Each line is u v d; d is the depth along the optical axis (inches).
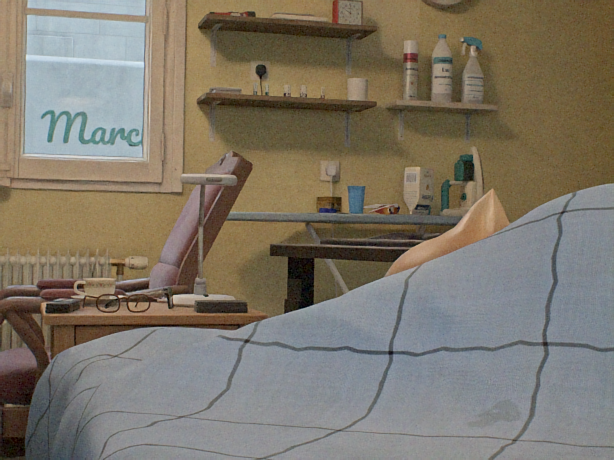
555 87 169.82
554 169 169.68
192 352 11.82
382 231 162.07
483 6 166.66
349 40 160.45
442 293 11.64
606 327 10.74
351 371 11.41
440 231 164.53
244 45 156.67
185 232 120.47
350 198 148.99
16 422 110.16
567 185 170.26
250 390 11.42
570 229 11.45
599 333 10.72
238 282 156.20
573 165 170.56
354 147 160.99
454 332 11.31
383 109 162.24
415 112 163.59
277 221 148.65
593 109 171.56
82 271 147.31
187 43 154.47
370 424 10.40
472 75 162.12
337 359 11.54
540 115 169.10
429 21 164.29
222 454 8.70
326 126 159.86
